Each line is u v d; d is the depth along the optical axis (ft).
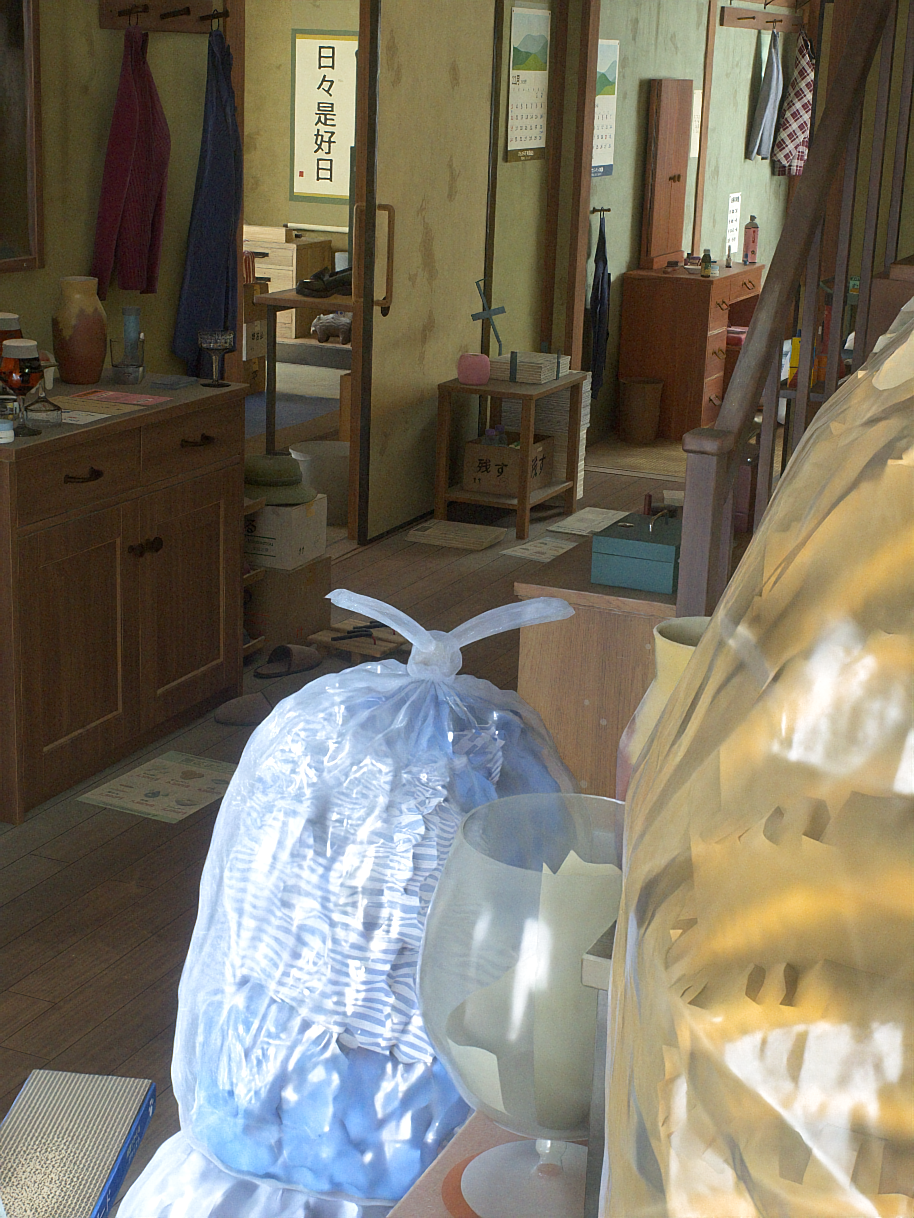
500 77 22.717
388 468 21.491
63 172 15.148
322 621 17.782
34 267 14.844
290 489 17.137
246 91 34.703
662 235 28.364
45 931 11.842
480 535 21.461
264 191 35.032
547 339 25.222
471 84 22.054
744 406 10.367
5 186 14.441
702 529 10.032
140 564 14.360
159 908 12.217
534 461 22.322
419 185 21.178
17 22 14.292
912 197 13.820
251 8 34.282
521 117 23.416
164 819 13.607
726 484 10.157
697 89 29.663
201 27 16.545
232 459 15.388
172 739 15.175
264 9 34.189
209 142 16.541
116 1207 9.078
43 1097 6.688
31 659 13.257
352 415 21.133
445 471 22.045
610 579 11.247
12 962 11.430
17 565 12.967
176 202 16.696
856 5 22.837
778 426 29.264
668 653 4.586
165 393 14.828
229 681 15.867
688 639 4.784
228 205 16.756
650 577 11.146
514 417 23.472
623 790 4.694
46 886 12.468
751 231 29.158
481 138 22.529
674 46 28.361
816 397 13.568
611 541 11.188
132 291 16.272
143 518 14.307
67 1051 10.454
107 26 15.297
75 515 13.493
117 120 15.323
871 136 23.162
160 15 15.946
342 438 23.907
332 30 33.648
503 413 23.530
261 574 16.927
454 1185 4.038
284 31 34.138
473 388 21.608
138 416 13.962
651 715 4.636
